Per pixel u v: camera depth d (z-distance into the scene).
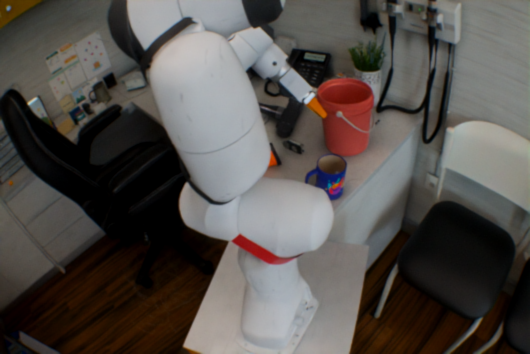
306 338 0.655
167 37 0.289
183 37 0.291
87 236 1.780
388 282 1.064
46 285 1.662
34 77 1.538
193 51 0.278
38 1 1.104
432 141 1.176
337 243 0.832
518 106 0.781
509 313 0.738
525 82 0.714
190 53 0.278
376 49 1.100
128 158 1.554
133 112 2.145
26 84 1.513
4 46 1.277
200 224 0.494
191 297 1.532
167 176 1.362
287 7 1.337
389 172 1.117
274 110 1.196
